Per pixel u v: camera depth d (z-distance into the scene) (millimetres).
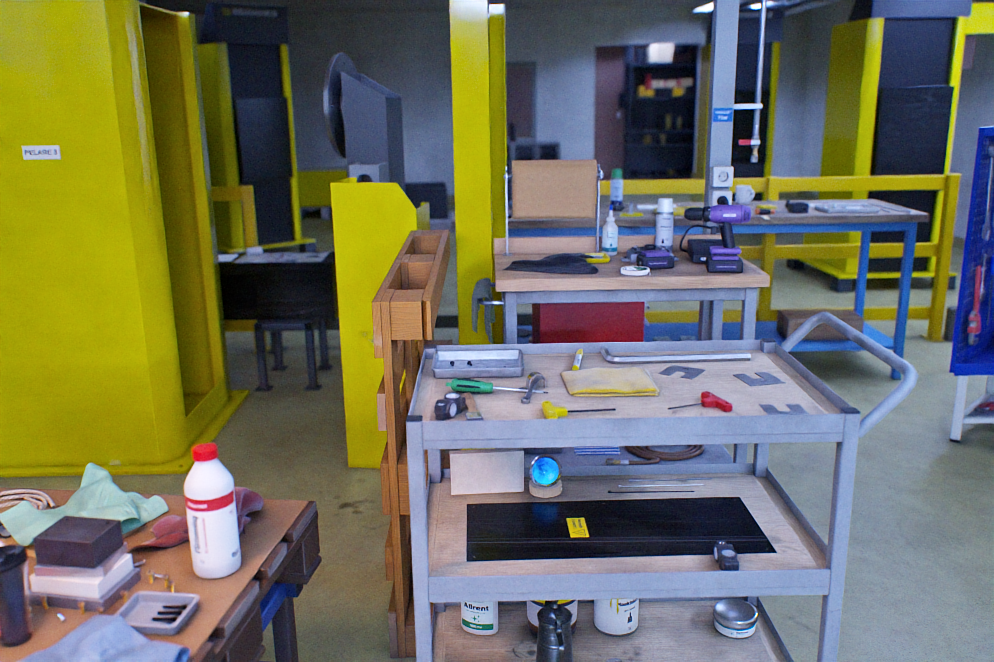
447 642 2154
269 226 8535
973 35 6448
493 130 3650
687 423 1636
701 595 1729
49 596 1509
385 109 4137
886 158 6439
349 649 2464
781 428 1640
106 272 3481
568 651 1885
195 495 1550
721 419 1634
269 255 4749
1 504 1885
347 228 3414
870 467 3598
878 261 6750
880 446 3808
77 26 3244
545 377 1954
